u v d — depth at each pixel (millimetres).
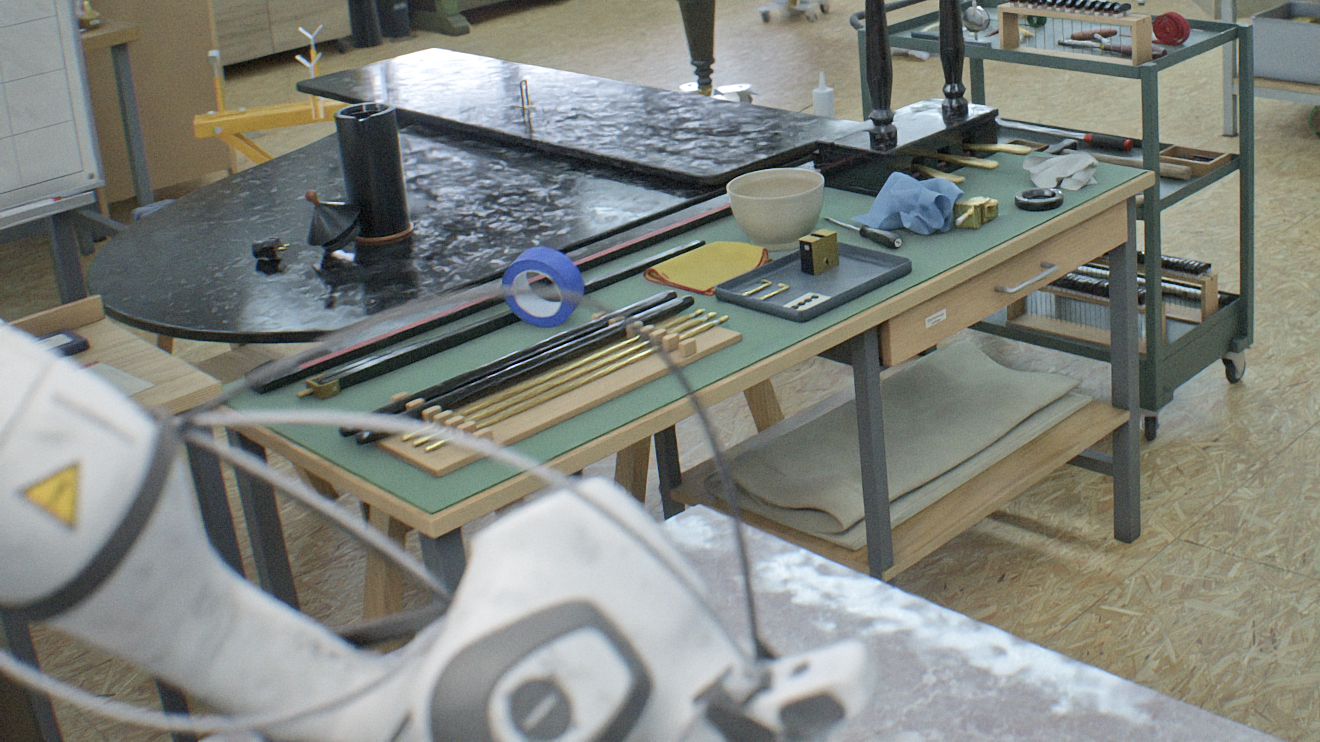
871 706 1585
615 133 3486
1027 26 3990
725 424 3912
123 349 2068
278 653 763
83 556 635
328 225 2869
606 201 3128
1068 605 3060
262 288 2734
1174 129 6120
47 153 2093
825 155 3099
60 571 632
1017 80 6950
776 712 768
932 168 3117
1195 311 3897
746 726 756
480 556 774
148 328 2598
